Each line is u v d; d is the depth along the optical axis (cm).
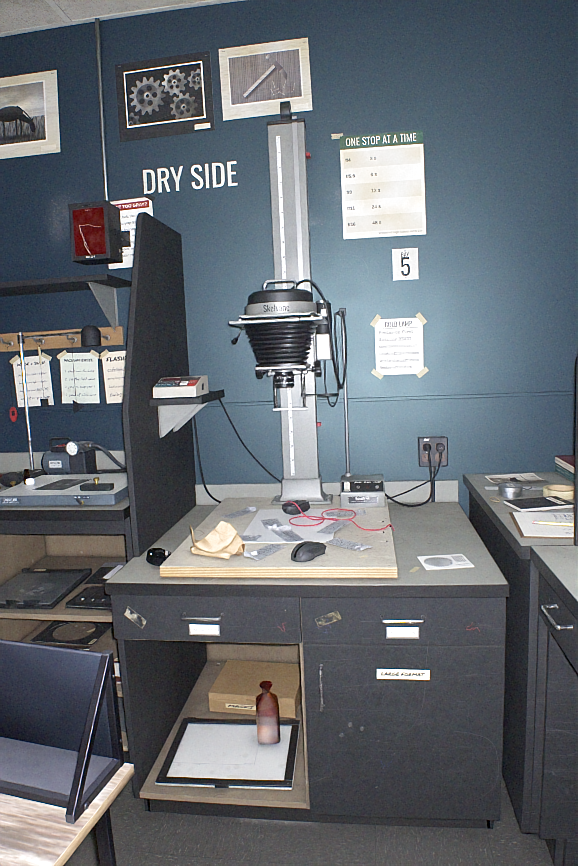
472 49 200.8
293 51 208.2
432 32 201.7
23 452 239.0
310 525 183.2
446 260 210.6
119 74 216.9
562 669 136.6
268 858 153.6
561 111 199.6
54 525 181.5
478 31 199.8
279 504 212.1
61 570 218.7
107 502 175.7
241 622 151.7
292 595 146.8
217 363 225.6
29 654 83.1
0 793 75.9
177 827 165.7
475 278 210.1
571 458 205.8
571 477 196.8
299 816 166.1
